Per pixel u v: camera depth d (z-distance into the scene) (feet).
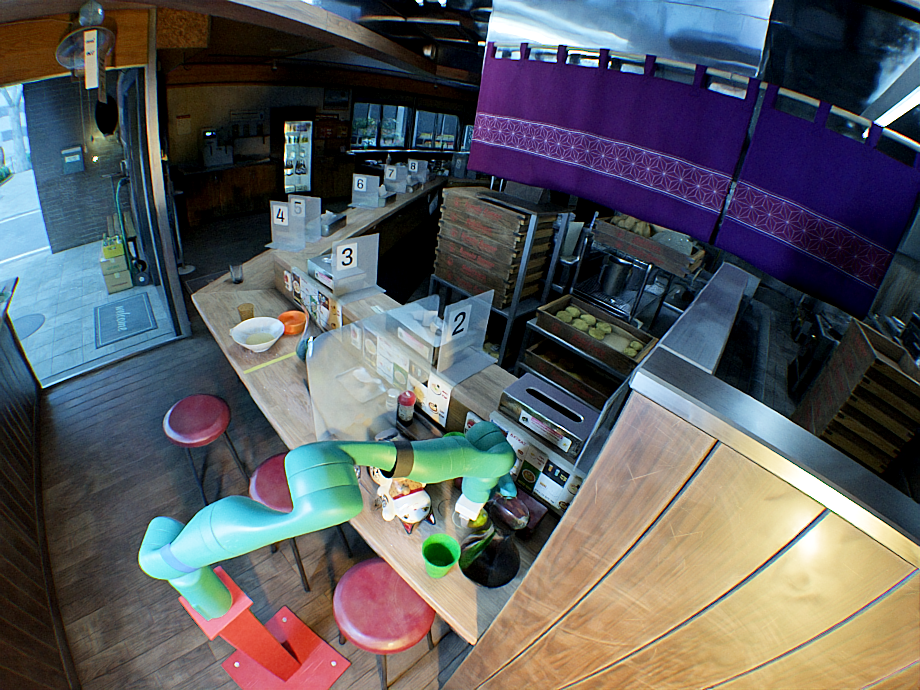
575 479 2.918
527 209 6.213
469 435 2.237
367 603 3.168
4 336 4.841
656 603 1.099
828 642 0.667
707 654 0.994
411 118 24.522
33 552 3.299
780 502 0.735
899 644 0.499
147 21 4.742
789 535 0.730
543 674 1.824
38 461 4.823
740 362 12.817
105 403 6.621
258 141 18.043
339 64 16.729
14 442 4.108
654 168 4.296
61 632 2.871
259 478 4.083
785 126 3.077
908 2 1.047
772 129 3.195
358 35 5.478
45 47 3.504
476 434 2.211
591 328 6.769
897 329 7.333
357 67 17.888
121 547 4.373
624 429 1.003
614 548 1.159
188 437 4.327
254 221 17.696
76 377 6.968
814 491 0.656
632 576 1.140
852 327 4.595
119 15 4.251
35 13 2.864
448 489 3.382
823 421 4.294
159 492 5.401
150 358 8.149
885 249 2.714
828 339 10.198
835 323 11.803
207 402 4.885
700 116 3.706
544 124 5.089
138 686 2.890
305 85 18.152
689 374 0.921
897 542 0.511
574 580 1.351
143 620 3.636
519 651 1.899
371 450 1.709
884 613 0.541
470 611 2.461
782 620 0.773
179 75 13.079
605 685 1.458
